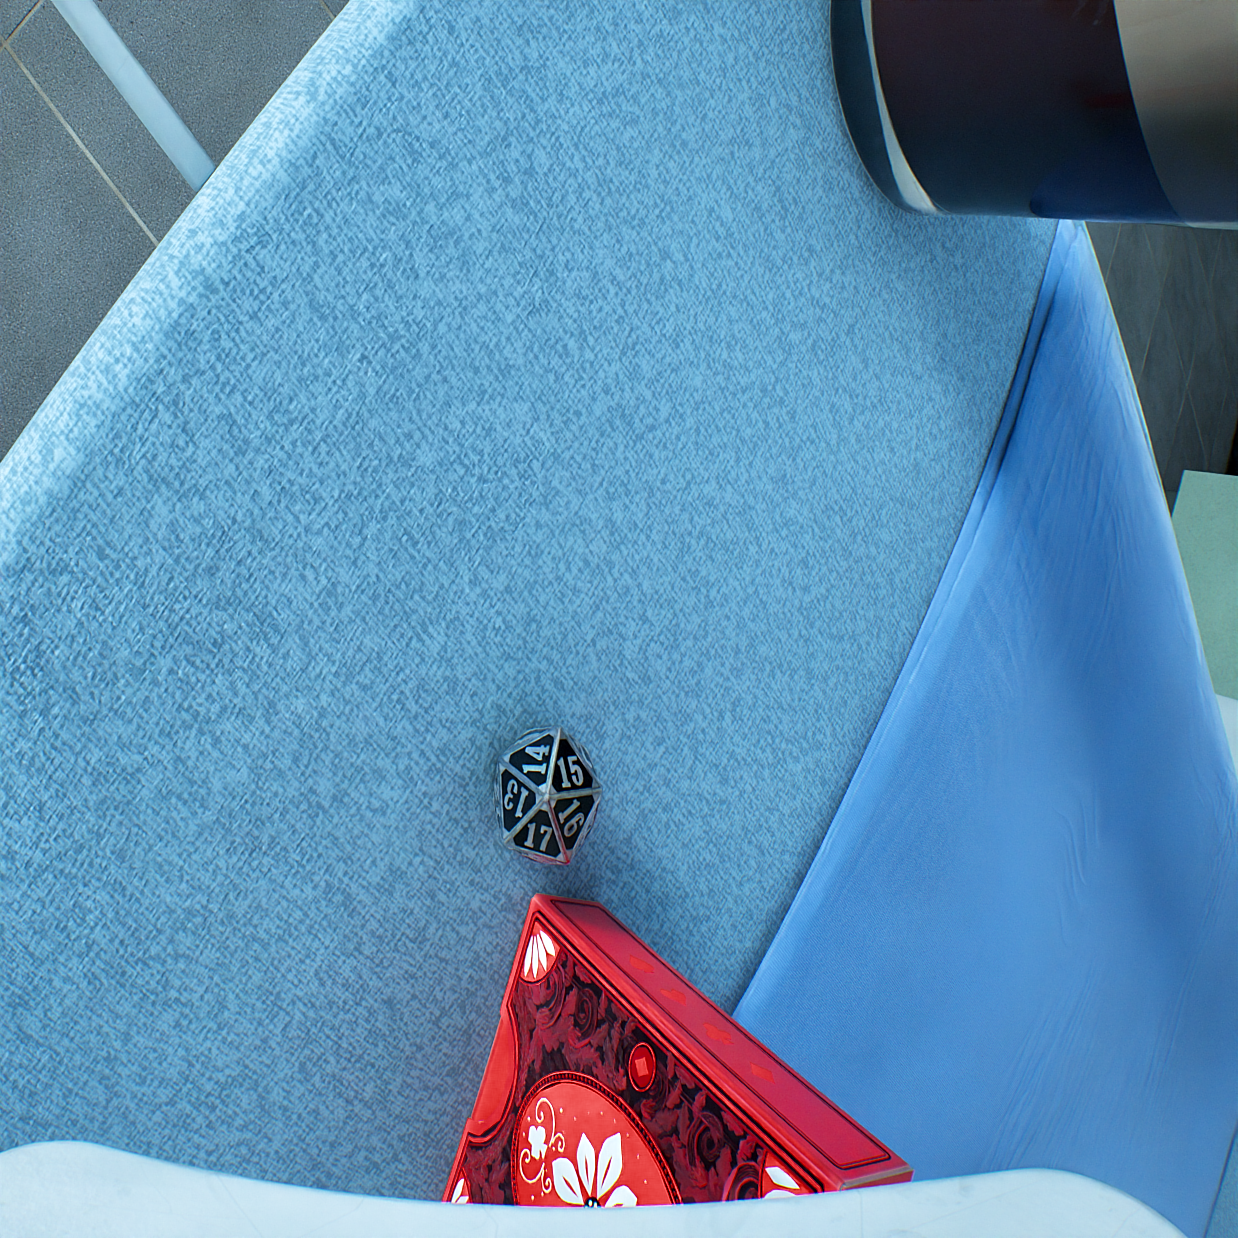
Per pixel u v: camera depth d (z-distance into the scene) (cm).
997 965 26.1
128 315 15.7
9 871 14.4
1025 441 25.1
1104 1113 31.0
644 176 19.6
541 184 18.5
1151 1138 33.5
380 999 17.2
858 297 22.4
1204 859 34.3
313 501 16.6
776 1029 21.0
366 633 17.0
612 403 19.2
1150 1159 33.6
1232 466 229.9
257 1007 16.1
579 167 18.9
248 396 16.1
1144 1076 32.8
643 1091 14.0
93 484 15.1
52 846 14.7
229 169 16.7
